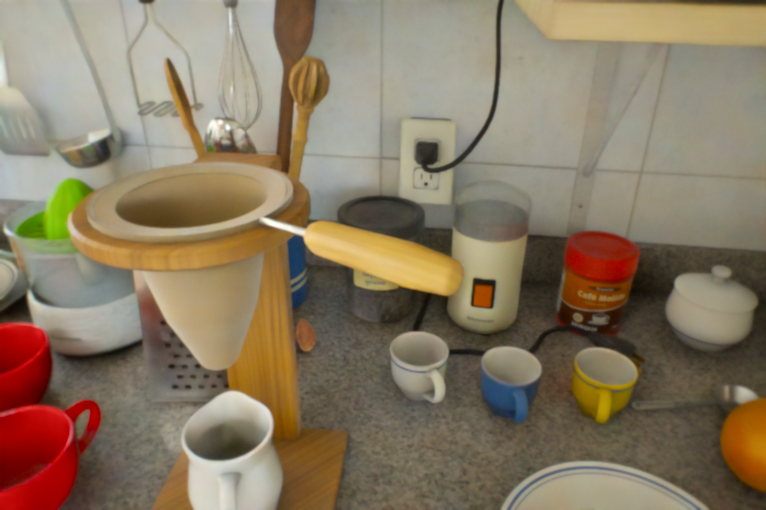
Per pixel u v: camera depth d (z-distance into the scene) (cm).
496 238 64.7
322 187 83.0
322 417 58.3
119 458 53.3
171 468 52.3
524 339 70.6
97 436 55.7
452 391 62.0
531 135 75.4
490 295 66.9
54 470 44.5
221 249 29.1
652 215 78.0
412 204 72.8
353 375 64.2
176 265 28.7
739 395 60.2
